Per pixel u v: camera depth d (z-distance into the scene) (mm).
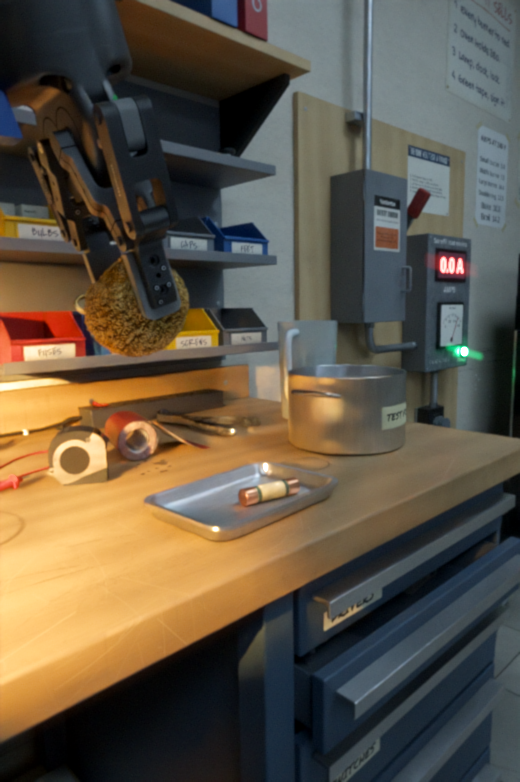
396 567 690
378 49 1742
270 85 1217
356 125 1668
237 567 504
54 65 257
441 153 2014
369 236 1565
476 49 2149
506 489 2750
